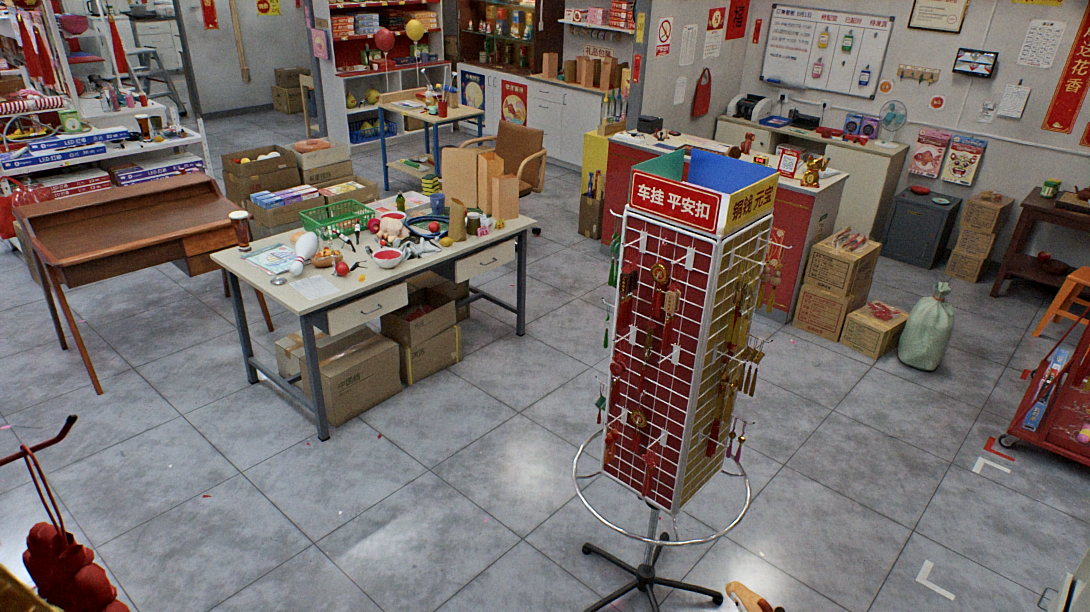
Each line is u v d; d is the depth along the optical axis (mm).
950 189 5457
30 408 3505
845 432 3606
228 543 2813
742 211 1787
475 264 3740
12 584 165
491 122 7928
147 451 3265
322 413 3307
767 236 1976
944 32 5130
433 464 3267
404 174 6908
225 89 8400
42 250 3370
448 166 4002
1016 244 4842
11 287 4581
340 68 7241
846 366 4159
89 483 3071
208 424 3453
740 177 1984
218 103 8395
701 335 1886
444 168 4009
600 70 6826
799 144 6118
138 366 3860
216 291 4649
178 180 4045
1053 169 4974
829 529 3013
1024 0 4759
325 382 3370
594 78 7005
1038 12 4733
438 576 2713
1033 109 4933
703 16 5448
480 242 3669
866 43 5488
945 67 5201
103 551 2753
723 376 1961
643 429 2166
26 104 4908
